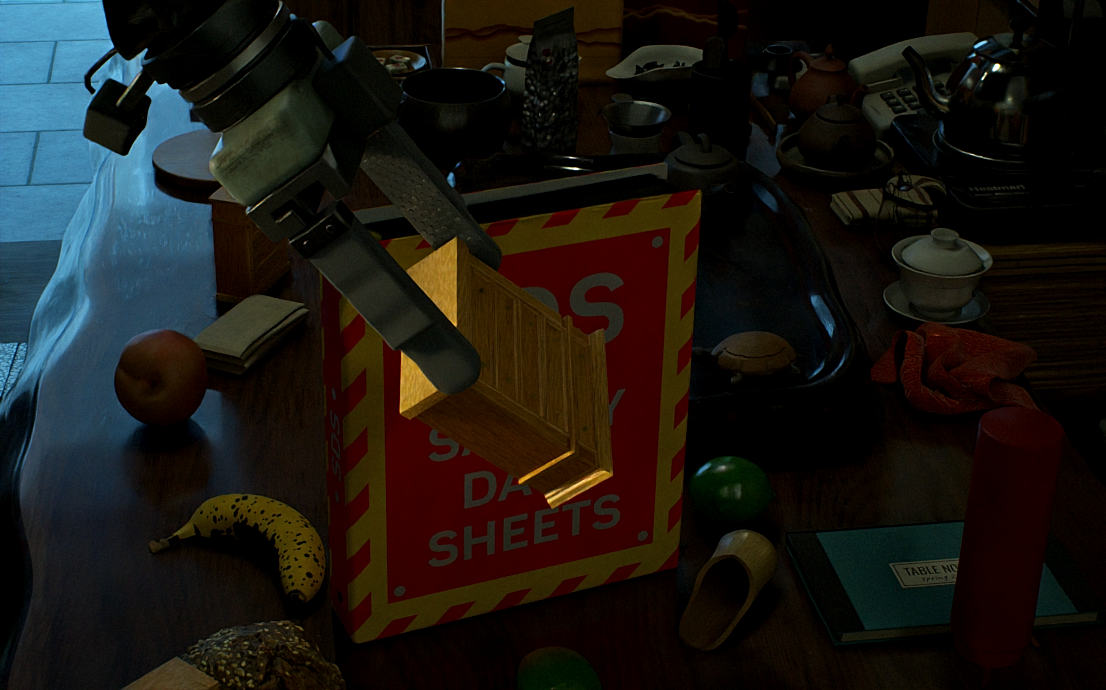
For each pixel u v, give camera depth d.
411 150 0.956
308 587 1.416
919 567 1.465
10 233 3.792
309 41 0.874
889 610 1.416
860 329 1.838
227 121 0.866
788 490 1.582
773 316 1.760
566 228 1.303
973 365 1.693
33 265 3.647
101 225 2.010
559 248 1.308
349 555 1.353
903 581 1.448
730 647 1.394
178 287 1.887
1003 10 2.733
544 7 2.359
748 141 2.193
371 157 0.954
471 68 2.389
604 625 1.414
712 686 1.353
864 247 2.001
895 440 1.657
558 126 2.154
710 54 2.133
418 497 1.350
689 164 1.944
